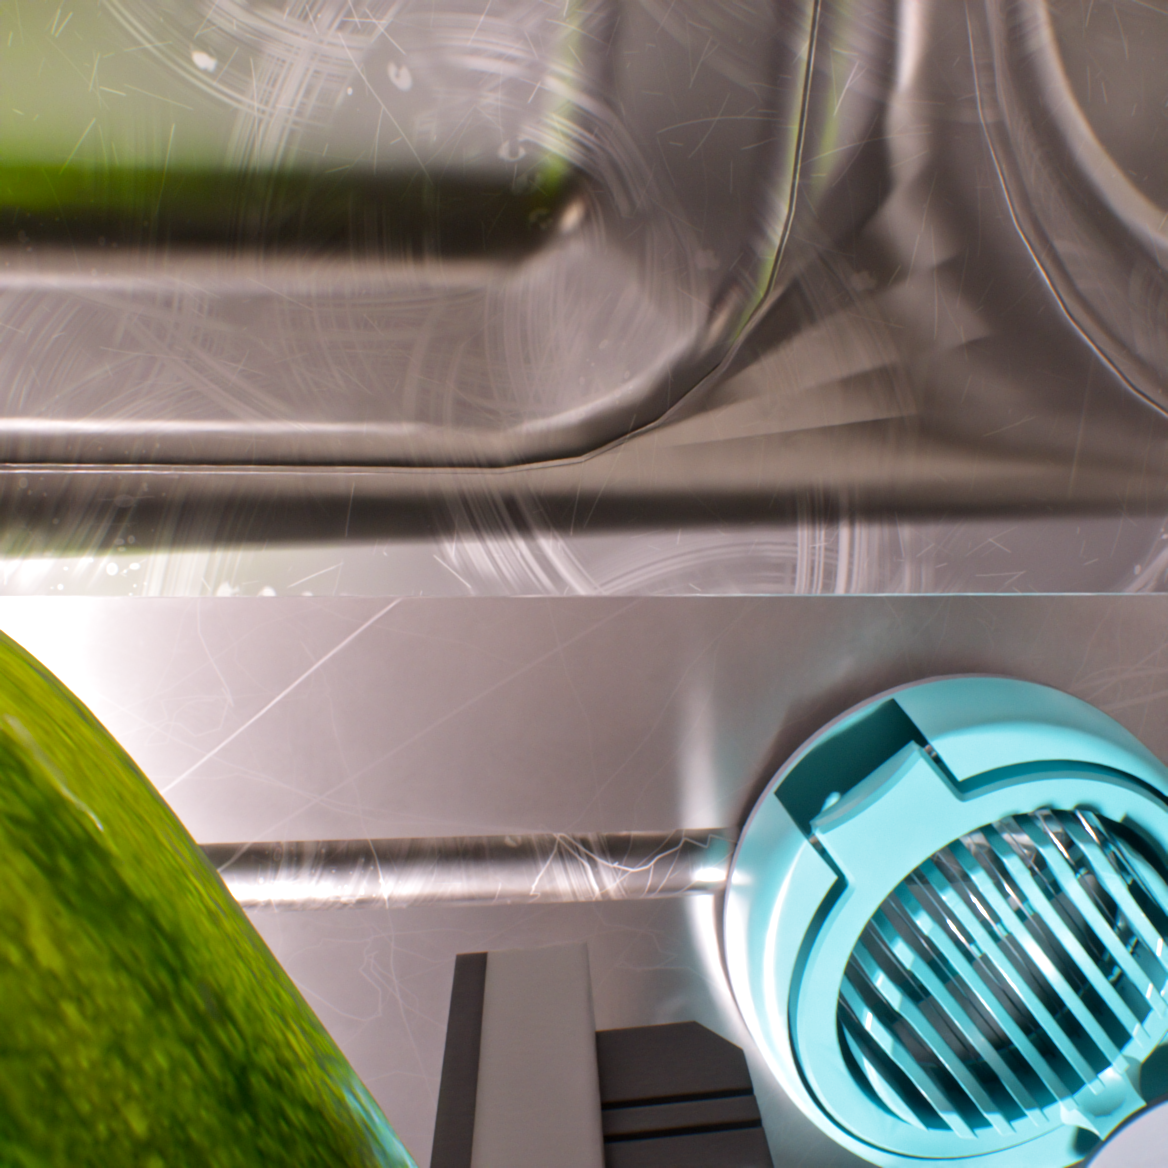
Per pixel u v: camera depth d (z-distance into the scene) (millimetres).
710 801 425
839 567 303
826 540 301
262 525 279
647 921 431
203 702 390
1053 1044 465
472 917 420
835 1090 434
